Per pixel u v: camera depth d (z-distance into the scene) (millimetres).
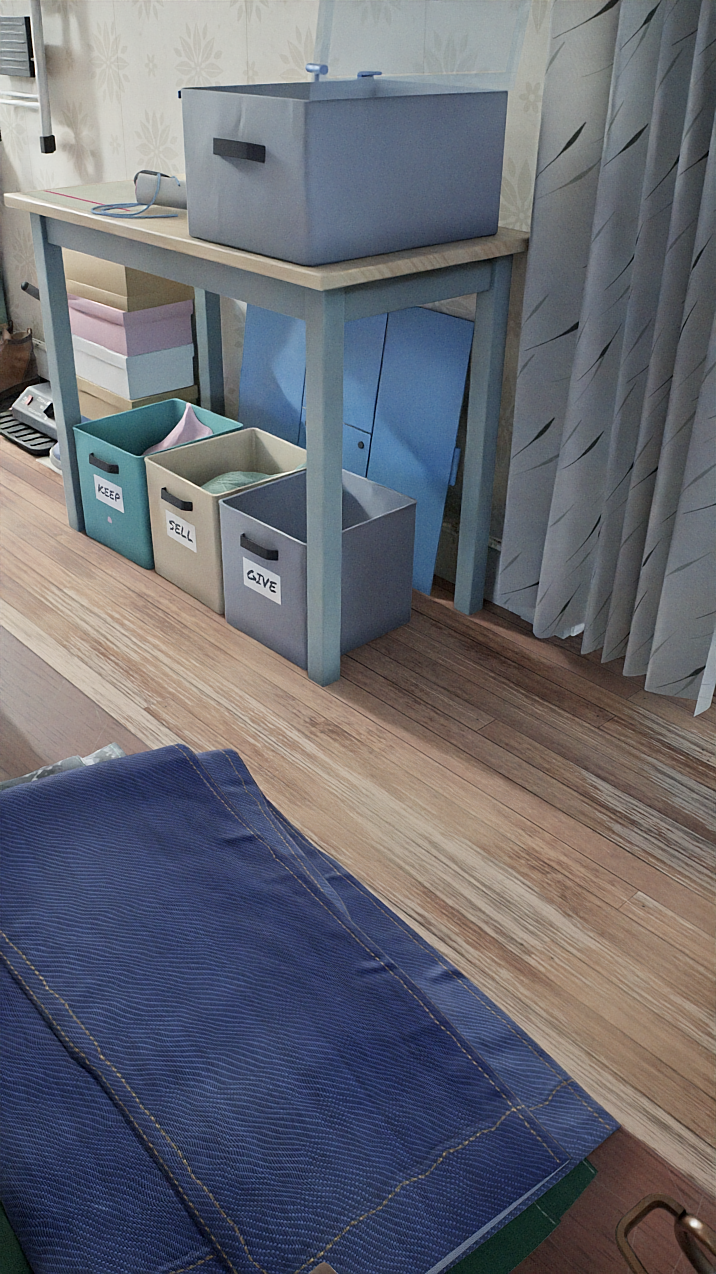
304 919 389
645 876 1568
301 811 1683
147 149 2642
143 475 2253
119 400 2715
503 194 1903
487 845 1622
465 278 1821
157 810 432
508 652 2099
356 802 1704
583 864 1589
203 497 2092
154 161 2638
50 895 388
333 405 1711
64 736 514
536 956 1434
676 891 1542
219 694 1959
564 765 1793
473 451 2044
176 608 2228
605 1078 1270
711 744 1849
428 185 1674
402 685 1993
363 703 1941
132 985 353
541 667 2054
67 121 2866
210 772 472
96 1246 280
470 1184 307
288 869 416
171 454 2264
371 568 2034
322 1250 284
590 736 1865
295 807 1691
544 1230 305
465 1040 354
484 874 1568
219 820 434
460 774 1769
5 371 3303
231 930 377
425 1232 292
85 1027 339
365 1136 311
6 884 392
